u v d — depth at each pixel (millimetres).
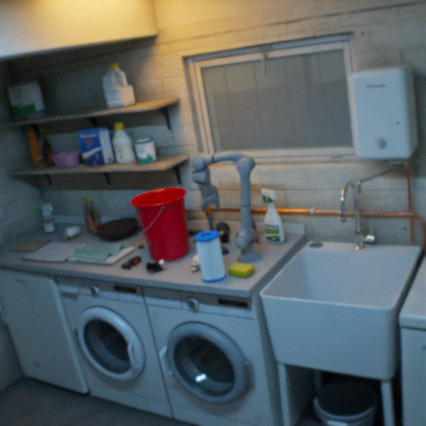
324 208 2605
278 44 2483
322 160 2578
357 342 2072
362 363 2101
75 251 2869
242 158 2356
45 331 3105
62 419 2989
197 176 2454
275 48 2497
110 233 2992
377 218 2484
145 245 2910
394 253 2391
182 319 2531
